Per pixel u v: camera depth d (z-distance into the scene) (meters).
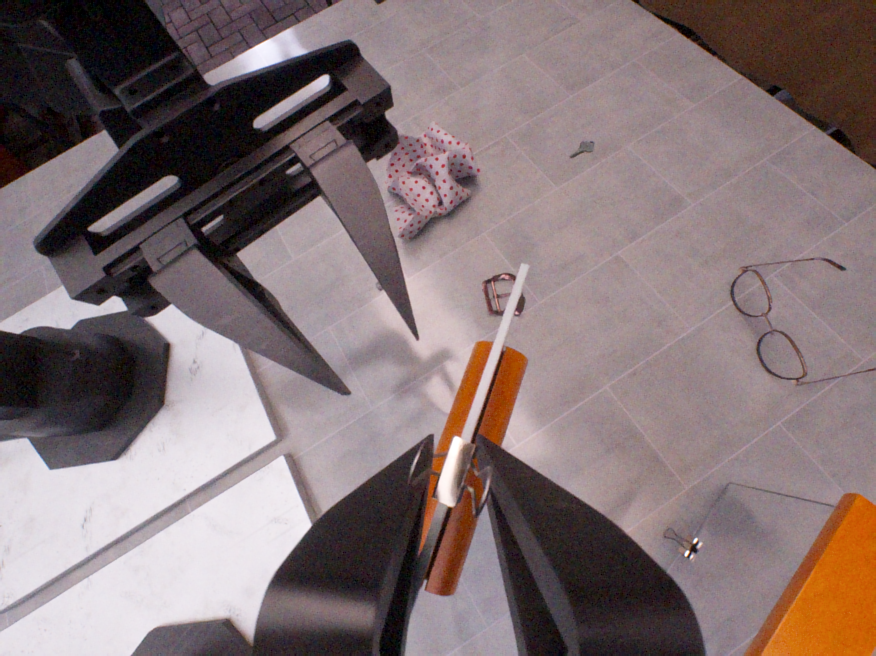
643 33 0.539
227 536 0.366
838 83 0.416
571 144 0.489
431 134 0.466
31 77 0.150
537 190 0.472
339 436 0.400
